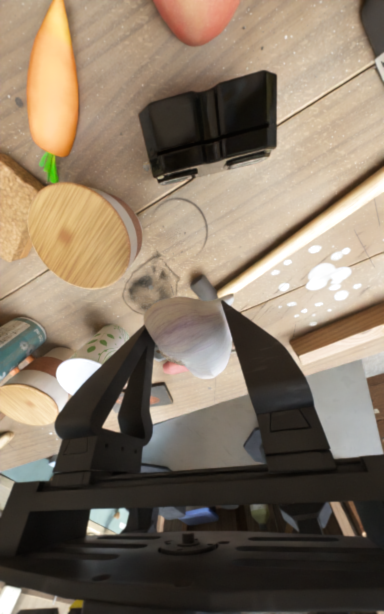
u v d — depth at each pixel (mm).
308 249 293
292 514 431
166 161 171
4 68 210
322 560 55
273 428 68
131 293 332
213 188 259
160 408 477
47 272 318
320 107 220
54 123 203
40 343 364
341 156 240
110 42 200
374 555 56
